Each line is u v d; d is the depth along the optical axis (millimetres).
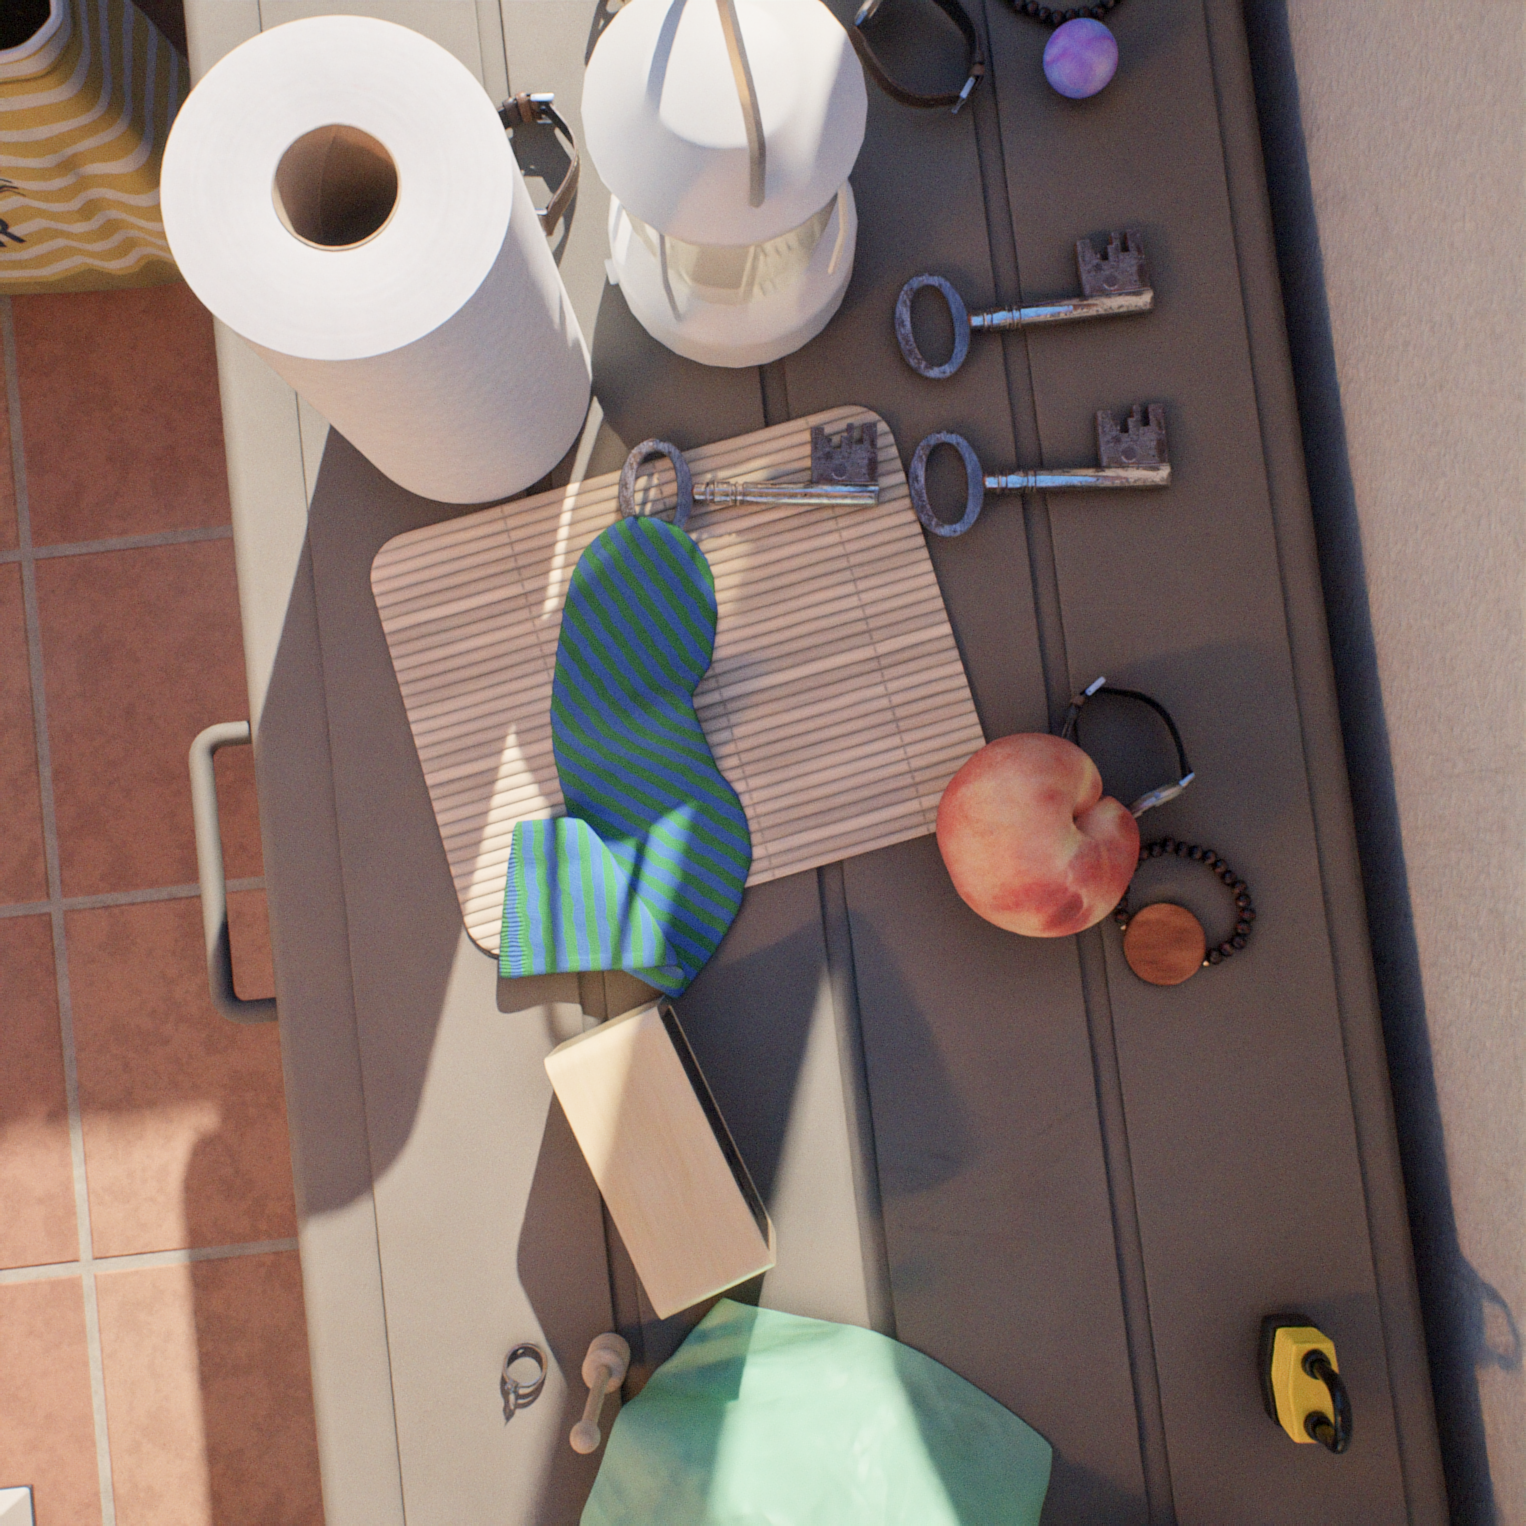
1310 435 838
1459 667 692
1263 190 781
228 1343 1277
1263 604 763
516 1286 745
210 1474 1271
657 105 593
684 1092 680
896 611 761
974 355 771
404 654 762
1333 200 772
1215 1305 742
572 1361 743
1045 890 678
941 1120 749
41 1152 1288
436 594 763
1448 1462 809
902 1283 744
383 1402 745
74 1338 1278
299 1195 753
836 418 768
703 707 759
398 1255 746
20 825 1304
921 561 763
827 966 754
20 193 1146
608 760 750
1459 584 683
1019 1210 746
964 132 779
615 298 774
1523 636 631
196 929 1298
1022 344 775
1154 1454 741
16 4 1128
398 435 639
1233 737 759
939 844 714
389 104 544
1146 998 751
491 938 753
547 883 740
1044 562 768
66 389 1327
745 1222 676
